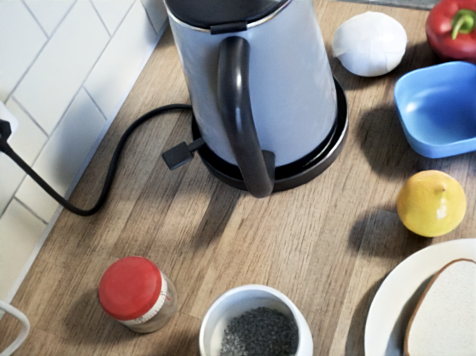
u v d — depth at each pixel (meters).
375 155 0.560
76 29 0.568
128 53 0.667
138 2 0.662
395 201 0.529
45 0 0.517
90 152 0.637
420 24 0.640
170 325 0.510
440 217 0.450
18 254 0.560
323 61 0.488
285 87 0.458
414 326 0.433
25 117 0.527
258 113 0.474
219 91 0.386
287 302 0.422
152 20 0.701
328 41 0.656
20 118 0.521
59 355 0.517
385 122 0.579
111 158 0.631
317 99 0.498
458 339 0.419
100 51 0.614
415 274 0.471
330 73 0.521
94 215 0.594
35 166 0.556
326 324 0.481
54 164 0.583
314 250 0.520
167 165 0.560
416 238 0.505
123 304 0.465
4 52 0.484
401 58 0.620
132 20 0.659
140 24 0.677
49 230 0.594
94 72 0.612
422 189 0.456
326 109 0.521
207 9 0.402
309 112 0.498
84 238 0.581
